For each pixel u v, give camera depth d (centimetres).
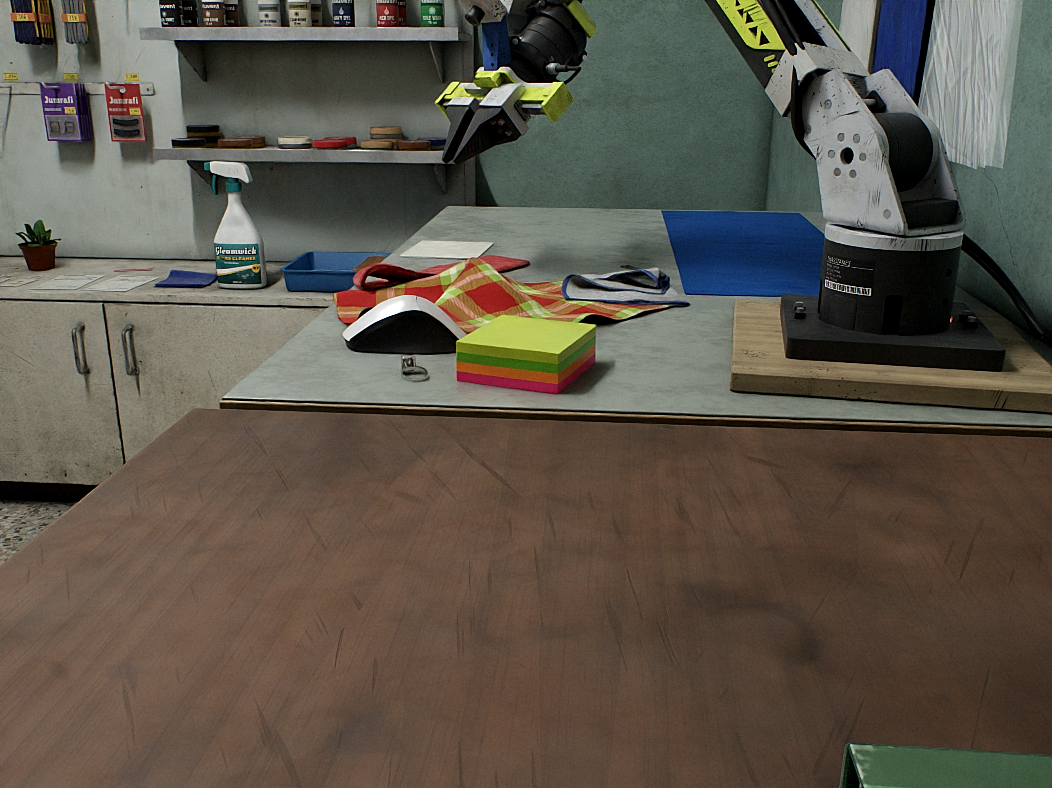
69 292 210.6
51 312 211.5
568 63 105.3
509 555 44.6
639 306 88.5
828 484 52.2
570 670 36.2
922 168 70.1
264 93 229.6
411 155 212.5
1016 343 72.8
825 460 55.3
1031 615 39.9
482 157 231.9
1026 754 28.7
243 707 34.1
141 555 44.5
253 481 52.3
